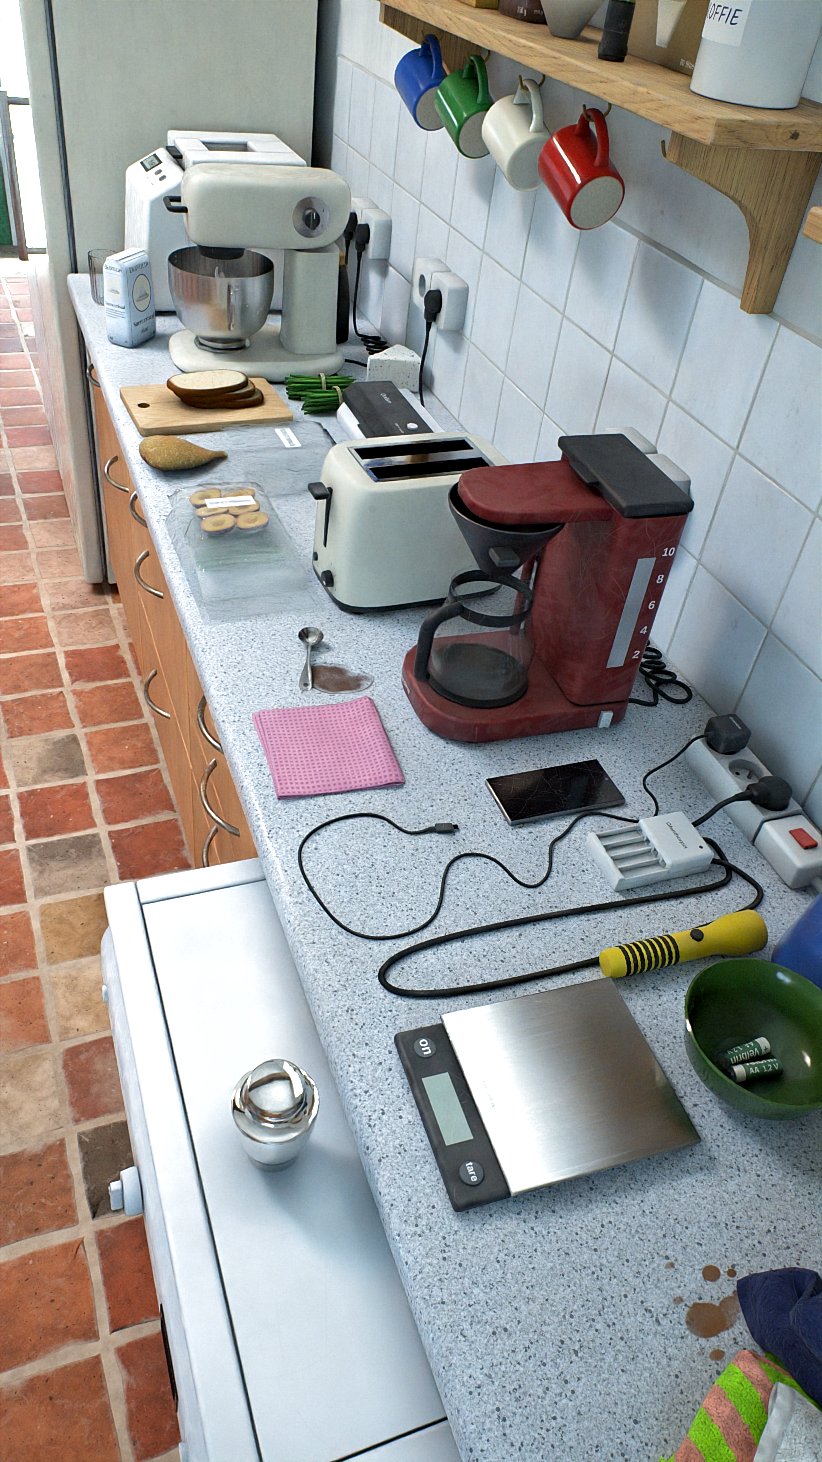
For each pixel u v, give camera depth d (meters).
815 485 1.105
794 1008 0.938
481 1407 0.702
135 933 1.032
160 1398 1.457
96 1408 1.440
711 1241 0.805
